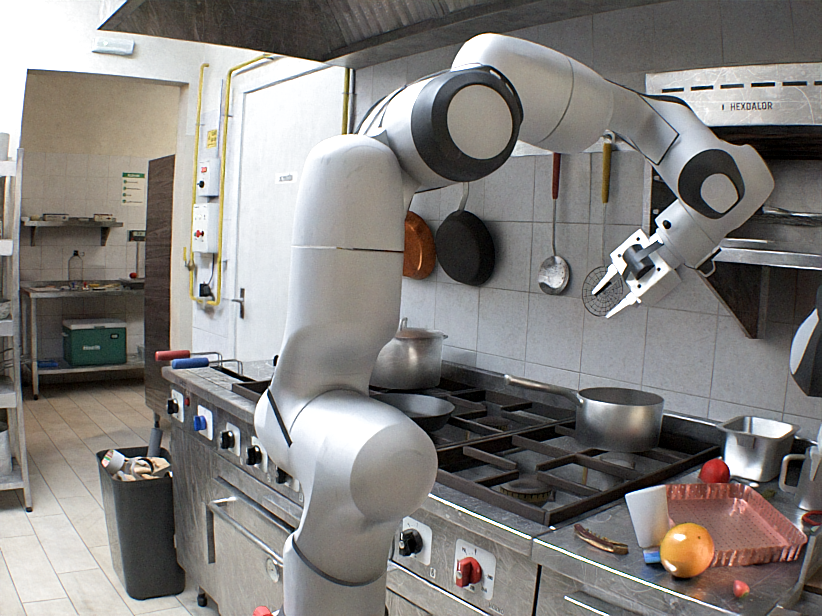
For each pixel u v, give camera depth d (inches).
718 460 50.38
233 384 79.06
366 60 99.43
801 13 52.50
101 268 235.94
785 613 29.91
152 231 179.09
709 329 62.98
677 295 65.68
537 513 44.75
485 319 86.26
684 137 33.56
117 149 234.54
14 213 113.35
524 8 71.90
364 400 26.18
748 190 34.35
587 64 72.68
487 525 44.82
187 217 154.04
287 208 122.61
